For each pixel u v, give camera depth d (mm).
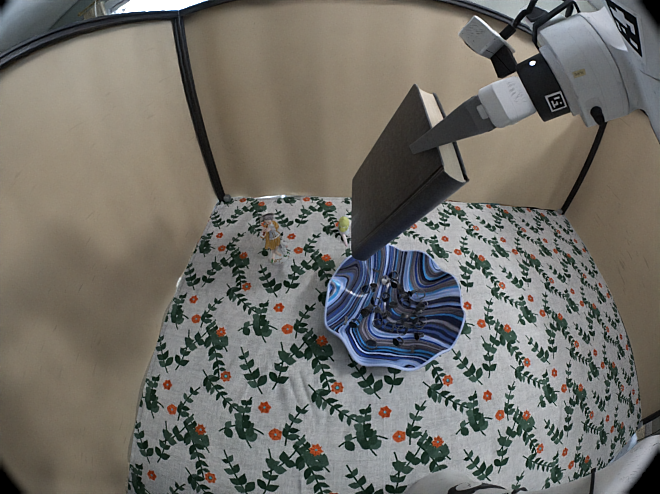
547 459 189
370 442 308
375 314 478
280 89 531
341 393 375
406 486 241
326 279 550
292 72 496
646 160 225
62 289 209
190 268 576
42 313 165
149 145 408
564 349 355
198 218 641
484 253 584
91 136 251
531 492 74
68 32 107
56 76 137
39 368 132
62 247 215
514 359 375
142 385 896
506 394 327
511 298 480
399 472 262
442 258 580
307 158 673
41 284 170
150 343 406
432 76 475
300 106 561
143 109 363
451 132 176
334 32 419
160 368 388
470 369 380
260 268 575
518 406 301
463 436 289
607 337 326
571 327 388
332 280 498
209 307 499
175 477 231
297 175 719
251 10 375
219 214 723
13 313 111
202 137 596
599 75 56
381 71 483
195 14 362
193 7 333
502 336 417
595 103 73
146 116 377
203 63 465
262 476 263
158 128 424
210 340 444
